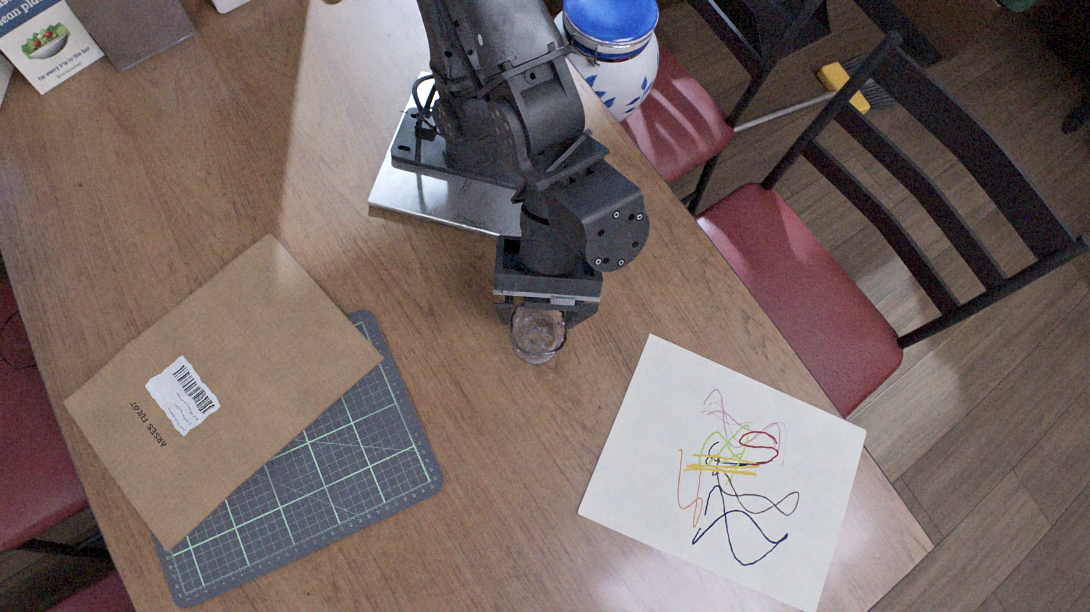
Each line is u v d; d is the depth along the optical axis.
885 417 1.484
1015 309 1.624
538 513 0.646
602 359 0.709
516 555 0.630
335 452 0.646
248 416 0.645
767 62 1.004
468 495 0.646
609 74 0.924
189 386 0.648
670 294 0.744
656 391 0.701
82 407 0.632
